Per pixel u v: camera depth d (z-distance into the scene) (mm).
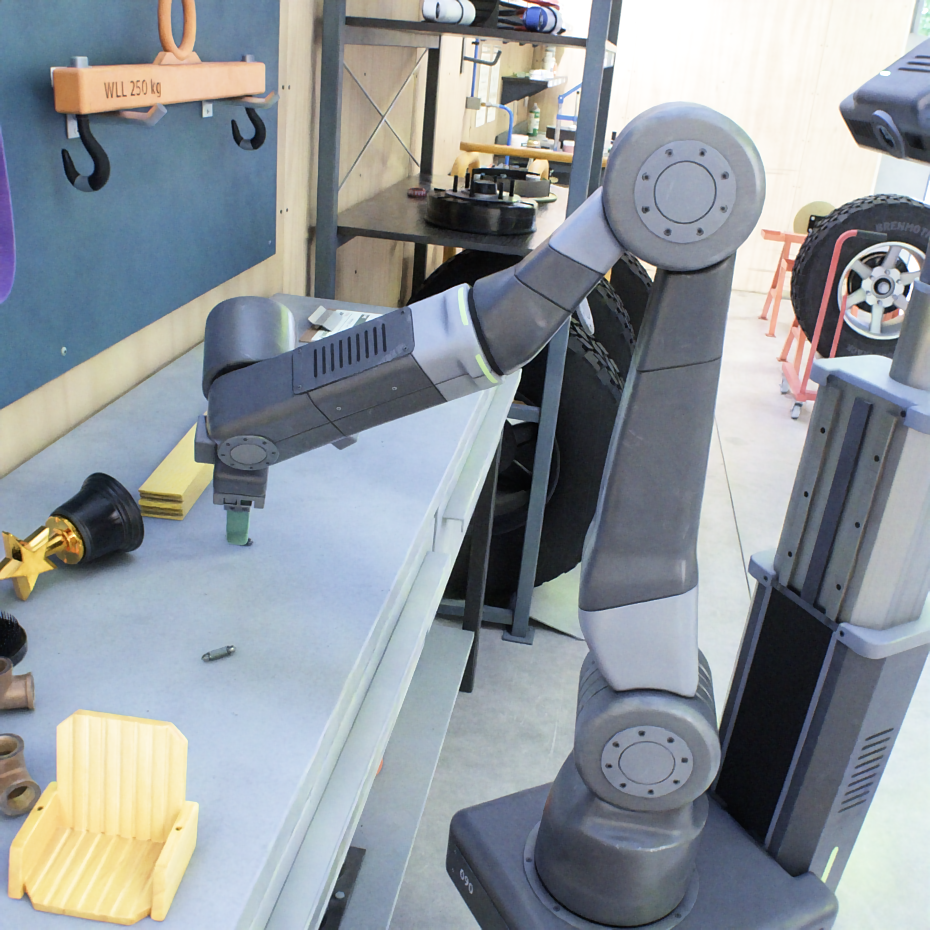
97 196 1225
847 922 1707
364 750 837
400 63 2749
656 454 654
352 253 2565
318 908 686
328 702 794
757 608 883
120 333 1347
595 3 1838
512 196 2309
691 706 723
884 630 784
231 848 642
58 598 895
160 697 779
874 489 745
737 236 577
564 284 620
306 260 2184
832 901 848
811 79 5900
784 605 850
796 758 854
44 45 1051
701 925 812
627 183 575
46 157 1097
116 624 866
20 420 1158
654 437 649
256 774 709
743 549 3043
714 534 3123
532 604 2550
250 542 1016
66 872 599
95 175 1091
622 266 3394
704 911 826
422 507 1136
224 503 862
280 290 2038
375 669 940
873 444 746
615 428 696
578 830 779
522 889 836
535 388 2289
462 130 3953
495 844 882
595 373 2258
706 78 6015
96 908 576
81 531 903
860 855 1865
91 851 617
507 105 5259
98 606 890
